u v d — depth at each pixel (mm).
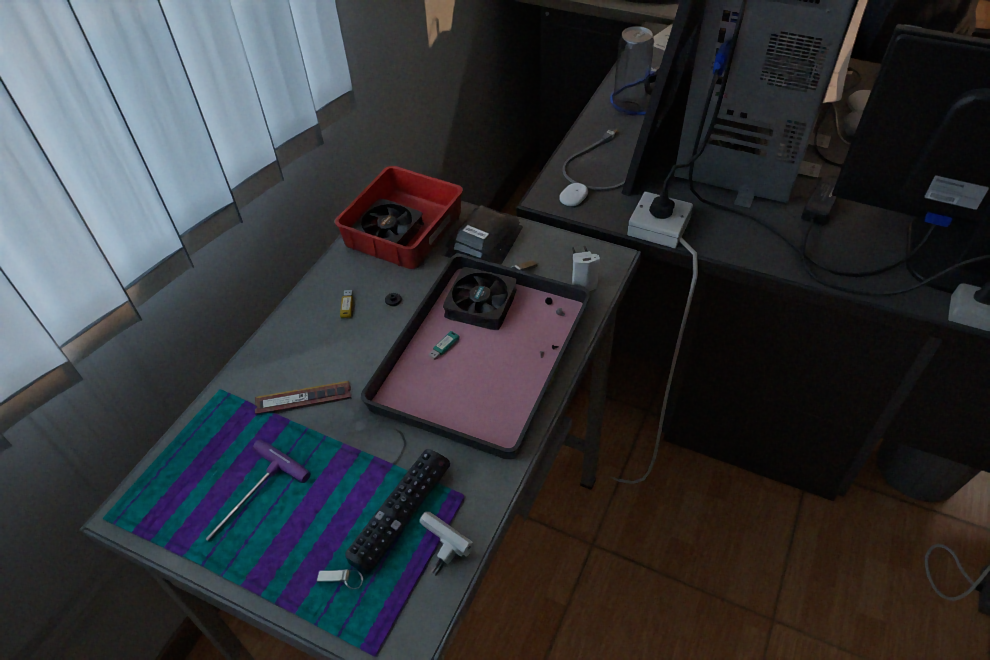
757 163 1296
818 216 1288
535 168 2641
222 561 936
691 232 1300
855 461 1625
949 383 1374
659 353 1655
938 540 1716
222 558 939
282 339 1173
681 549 1720
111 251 1022
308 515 972
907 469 1724
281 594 906
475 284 1225
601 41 1916
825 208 1286
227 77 1103
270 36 1157
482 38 1997
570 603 1648
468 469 1013
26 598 1164
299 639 876
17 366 934
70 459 1156
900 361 1387
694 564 1696
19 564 1131
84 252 964
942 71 1044
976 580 1497
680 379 1684
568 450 1897
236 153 1176
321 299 1226
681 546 1724
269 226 1419
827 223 1302
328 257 1289
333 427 1064
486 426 1047
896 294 1191
